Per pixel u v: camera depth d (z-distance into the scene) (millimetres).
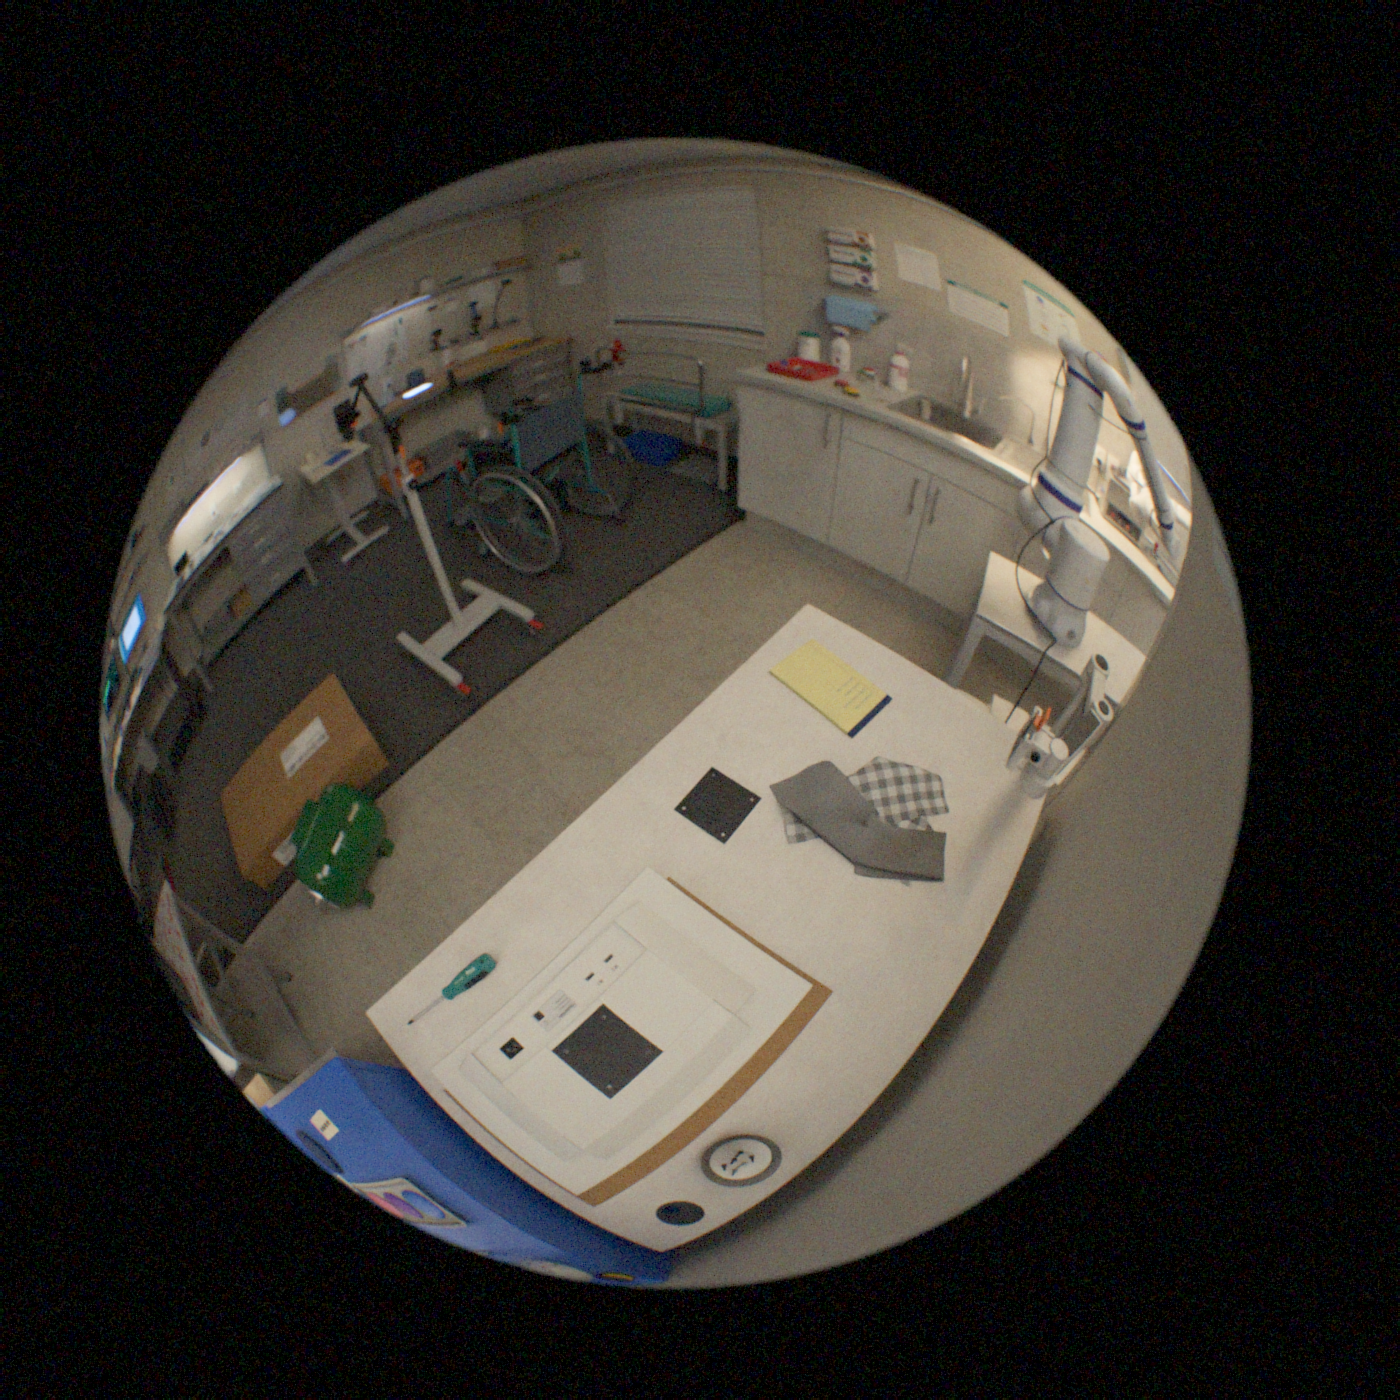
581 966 630
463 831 1605
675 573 2343
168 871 1280
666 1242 331
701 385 2255
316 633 2318
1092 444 679
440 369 2779
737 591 2248
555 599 2278
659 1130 491
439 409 3029
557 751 1786
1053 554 906
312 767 1565
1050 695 1804
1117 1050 116
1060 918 477
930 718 896
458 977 624
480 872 1516
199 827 1544
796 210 1218
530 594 2314
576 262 2280
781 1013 596
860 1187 311
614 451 3204
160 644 1422
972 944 631
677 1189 427
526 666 2034
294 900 1400
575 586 2326
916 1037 555
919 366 1680
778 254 1593
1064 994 321
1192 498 217
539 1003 595
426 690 1993
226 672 2239
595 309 2598
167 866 1303
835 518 2071
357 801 1379
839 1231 200
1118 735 581
